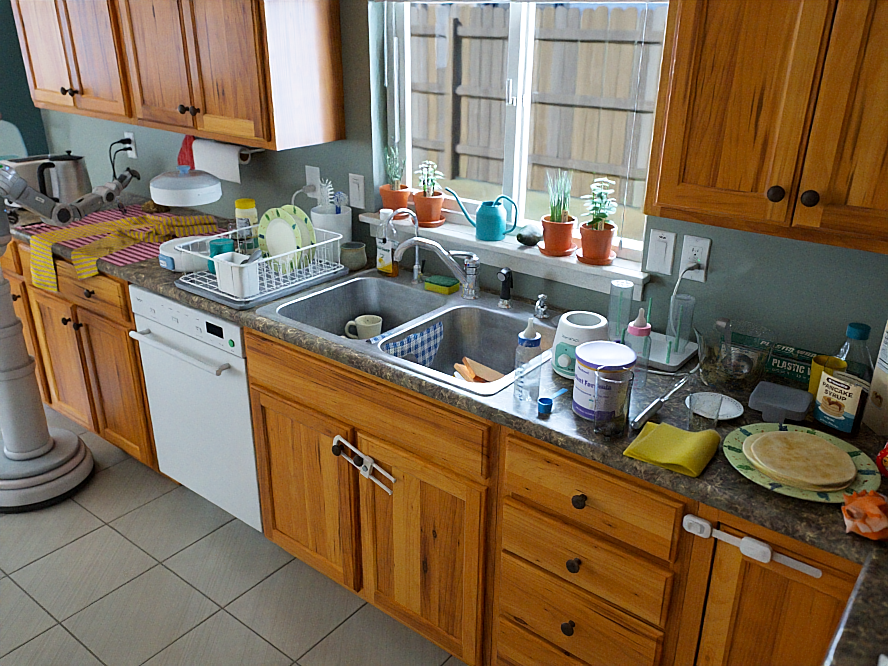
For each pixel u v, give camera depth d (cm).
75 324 281.8
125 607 237.4
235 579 248.7
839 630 109.6
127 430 289.8
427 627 207.6
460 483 181.9
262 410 226.5
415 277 241.4
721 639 151.2
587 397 161.3
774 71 140.9
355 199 263.2
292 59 232.4
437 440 182.4
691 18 146.3
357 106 250.2
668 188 159.1
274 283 226.8
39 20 295.9
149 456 285.2
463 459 178.7
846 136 136.9
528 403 169.4
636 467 148.3
